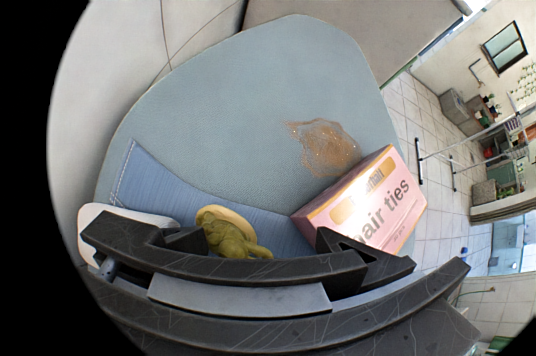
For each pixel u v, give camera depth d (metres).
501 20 0.868
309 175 0.168
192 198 0.114
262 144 0.159
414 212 0.151
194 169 0.125
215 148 0.139
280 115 0.177
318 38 0.252
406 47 0.365
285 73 0.199
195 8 0.160
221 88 0.159
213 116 0.147
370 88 0.255
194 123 0.137
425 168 1.602
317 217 0.113
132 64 0.099
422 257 1.222
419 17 0.281
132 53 0.091
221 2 0.218
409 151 1.567
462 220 1.686
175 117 0.129
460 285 1.342
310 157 0.175
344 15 0.326
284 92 0.189
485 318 0.649
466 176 2.057
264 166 0.153
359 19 0.329
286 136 0.172
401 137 1.582
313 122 0.190
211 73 0.159
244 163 0.146
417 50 0.362
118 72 0.081
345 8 0.309
